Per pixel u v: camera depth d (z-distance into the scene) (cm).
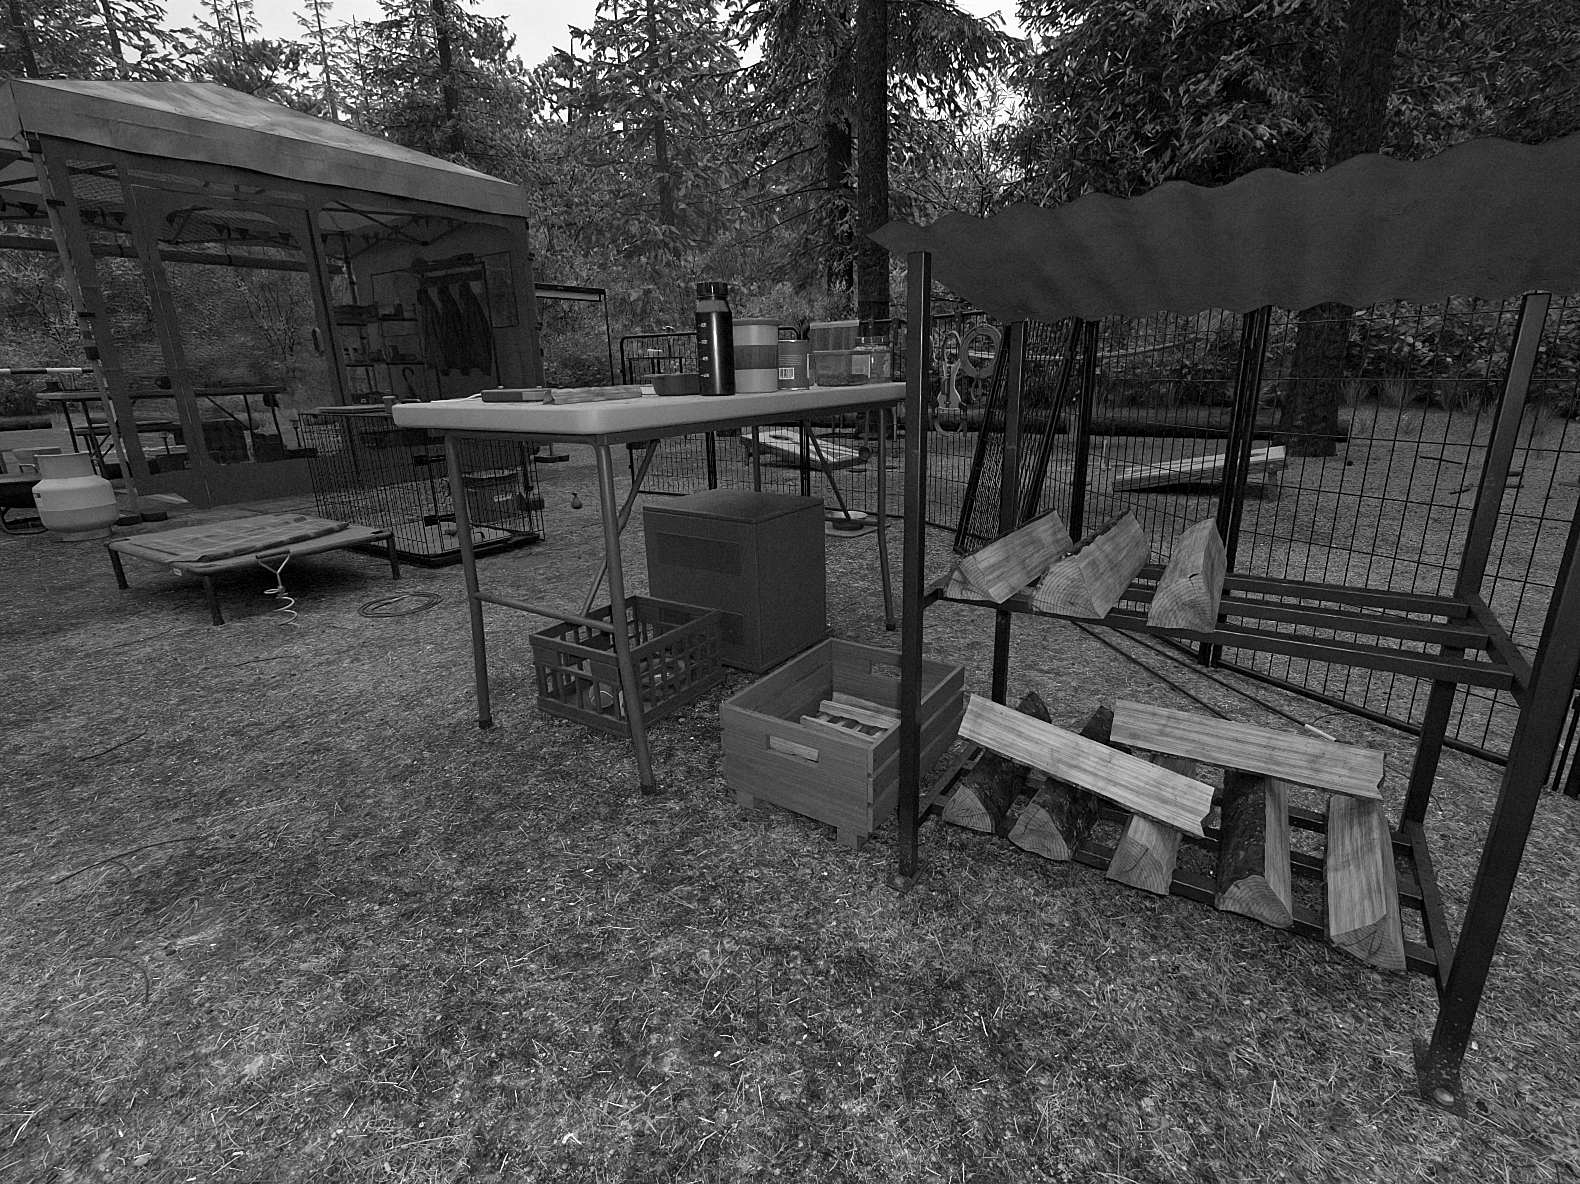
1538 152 58.0
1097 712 130.1
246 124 500.6
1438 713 107.9
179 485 445.8
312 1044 90.9
